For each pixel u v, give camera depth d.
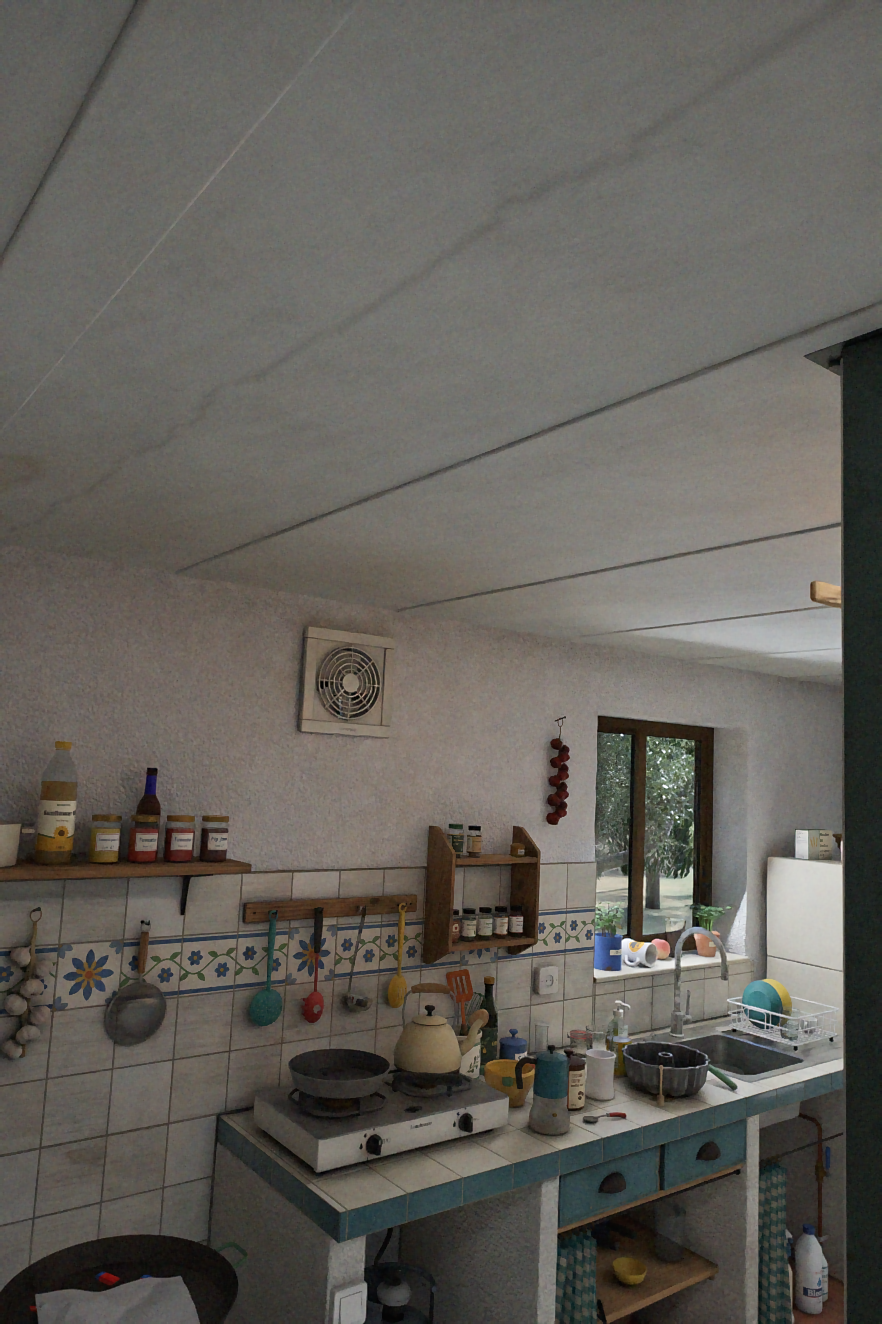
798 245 0.840
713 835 4.027
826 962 3.649
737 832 3.932
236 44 0.628
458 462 1.476
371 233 0.854
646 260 0.876
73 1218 2.197
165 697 2.426
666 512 1.696
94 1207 2.226
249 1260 2.210
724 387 1.134
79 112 0.709
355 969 2.702
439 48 0.632
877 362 0.979
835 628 2.829
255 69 0.650
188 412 1.318
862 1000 0.919
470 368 1.130
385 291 0.957
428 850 2.880
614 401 1.207
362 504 1.714
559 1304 2.316
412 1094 2.348
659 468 1.459
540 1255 2.287
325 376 1.173
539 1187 2.311
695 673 3.755
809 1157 3.503
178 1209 2.347
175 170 0.766
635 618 2.821
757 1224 2.805
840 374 1.039
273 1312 2.097
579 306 0.968
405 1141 2.216
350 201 0.808
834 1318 3.116
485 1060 2.854
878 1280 0.878
